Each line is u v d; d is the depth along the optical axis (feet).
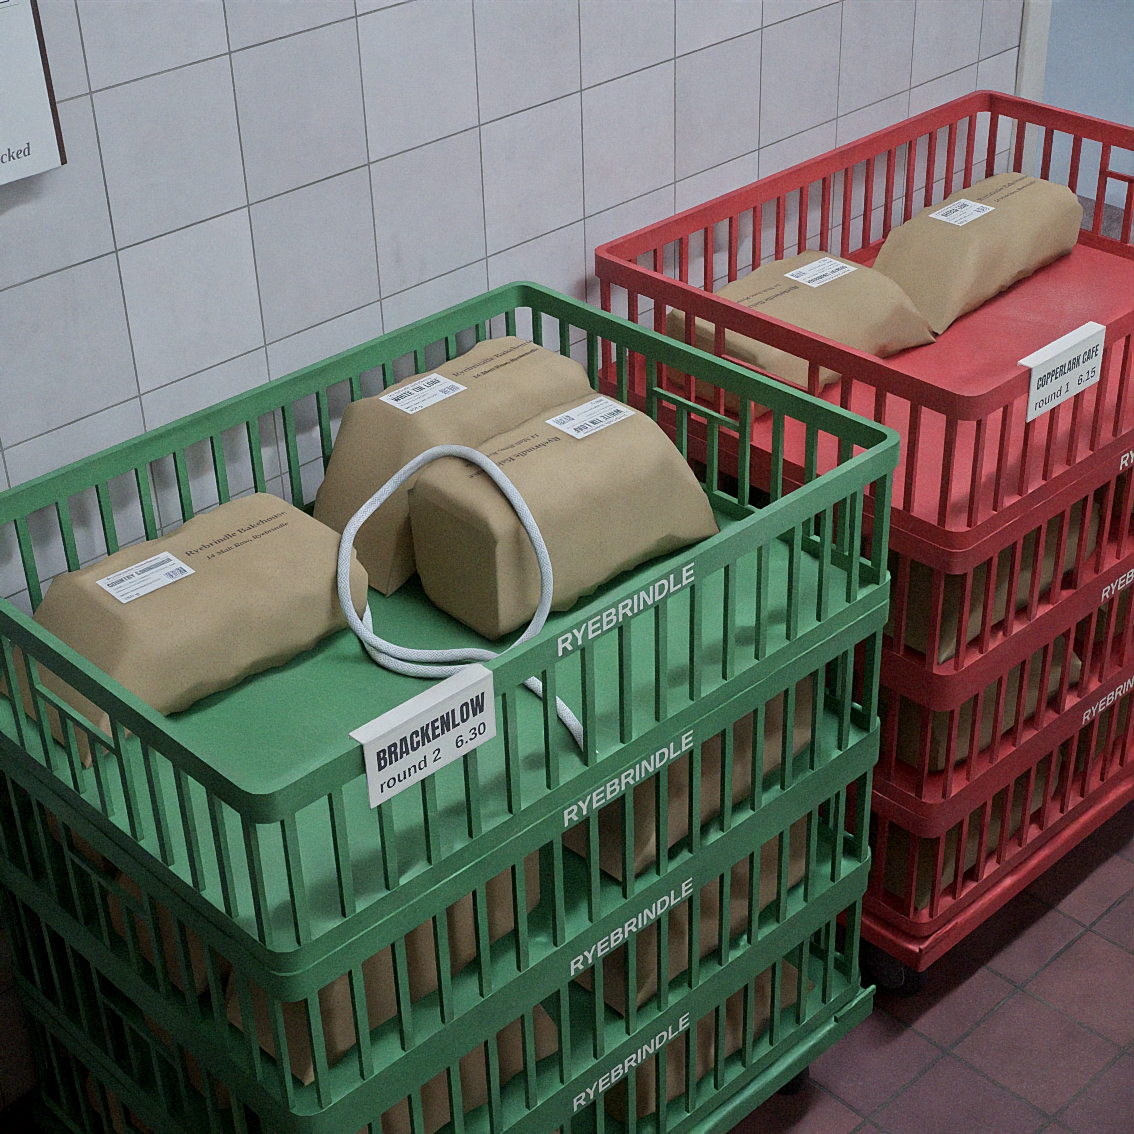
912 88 8.605
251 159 6.257
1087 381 6.746
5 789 6.514
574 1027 6.390
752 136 7.961
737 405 7.400
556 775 5.465
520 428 6.307
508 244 7.212
